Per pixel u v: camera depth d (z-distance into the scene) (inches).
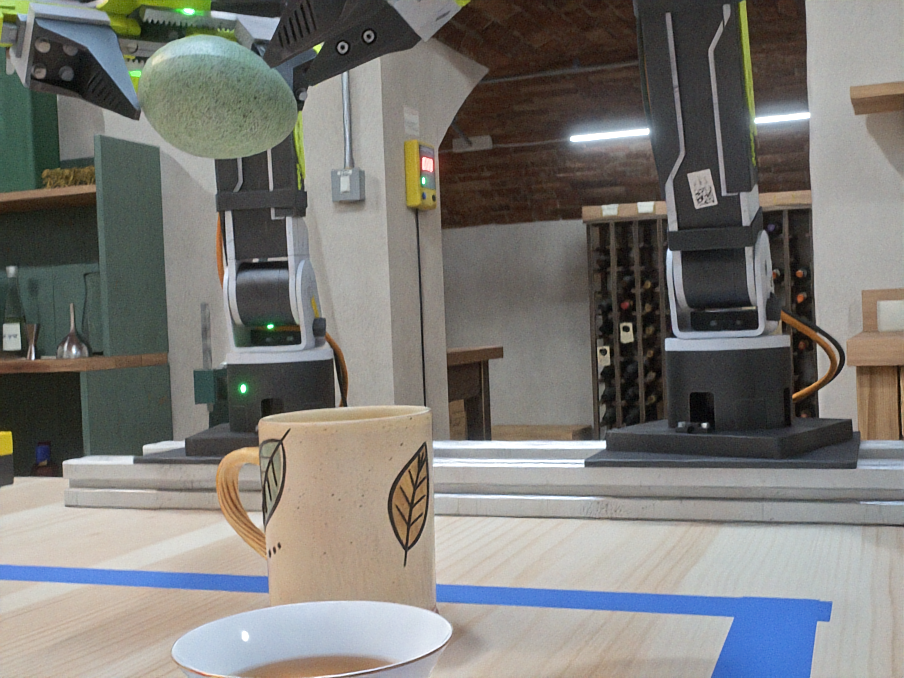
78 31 22.10
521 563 27.69
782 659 19.31
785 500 31.38
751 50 168.01
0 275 127.87
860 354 71.25
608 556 28.09
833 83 95.53
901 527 30.21
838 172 95.69
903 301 85.61
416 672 13.07
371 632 15.31
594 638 21.06
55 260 124.95
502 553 28.96
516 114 197.01
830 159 95.87
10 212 127.04
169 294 120.80
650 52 31.36
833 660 19.19
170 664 20.50
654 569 26.47
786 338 33.69
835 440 34.00
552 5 134.29
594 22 144.16
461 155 213.18
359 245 112.33
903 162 93.76
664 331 207.67
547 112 195.80
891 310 85.94
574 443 39.09
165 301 120.06
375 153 111.35
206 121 21.39
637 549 28.78
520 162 213.05
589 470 33.20
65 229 124.30
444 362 123.59
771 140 196.29
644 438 33.51
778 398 33.31
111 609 24.75
